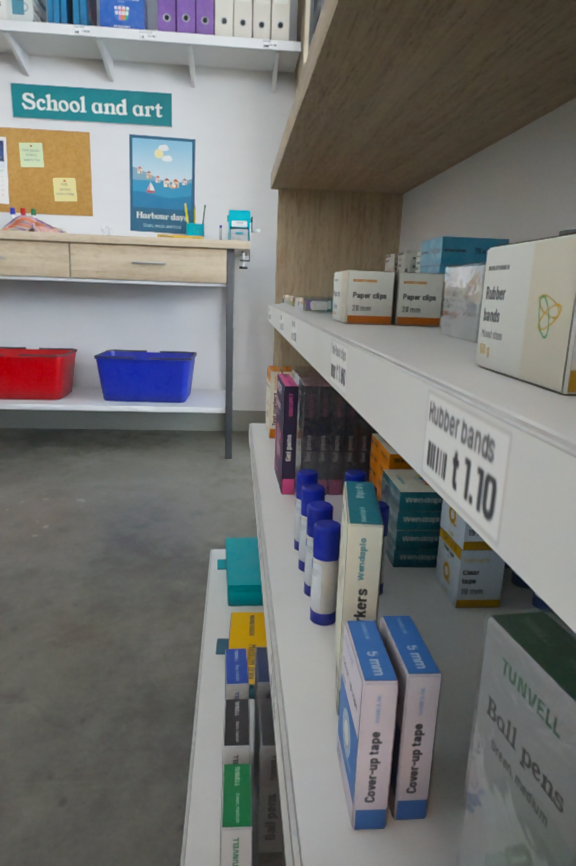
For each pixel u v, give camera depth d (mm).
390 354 297
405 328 526
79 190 2733
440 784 362
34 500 2002
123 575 1509
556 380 191
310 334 545
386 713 311
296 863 309
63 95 2633
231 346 2451
